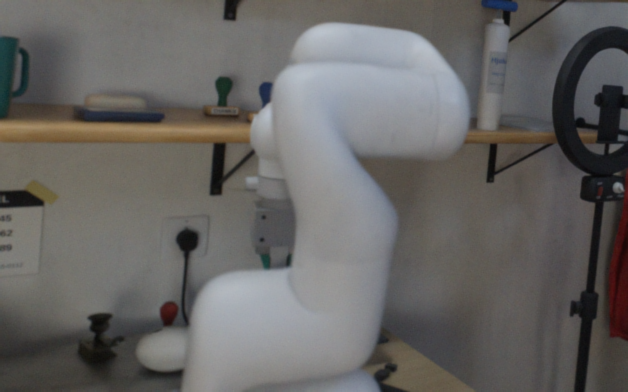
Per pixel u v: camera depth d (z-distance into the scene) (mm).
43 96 1193
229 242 1425
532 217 1977
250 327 568
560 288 2083
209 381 560
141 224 1314
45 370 1079
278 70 1455
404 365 1314
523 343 2005
